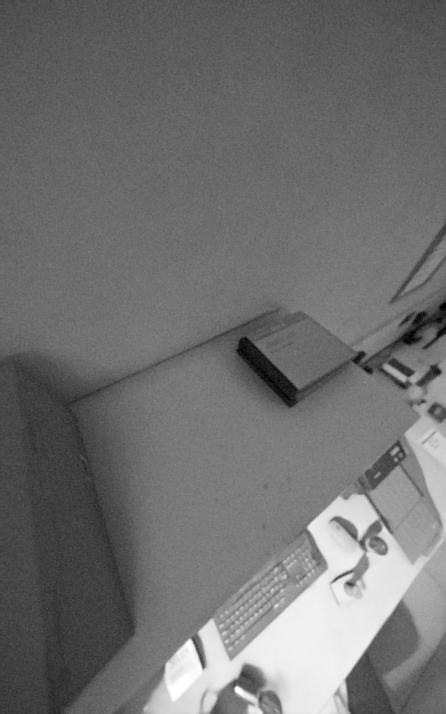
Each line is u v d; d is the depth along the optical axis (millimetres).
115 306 275
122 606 198
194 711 664
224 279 342
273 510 255
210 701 675
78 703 174
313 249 412
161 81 173
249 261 346
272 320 456
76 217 199
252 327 442
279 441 304
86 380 326
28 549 135
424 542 906
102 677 182
